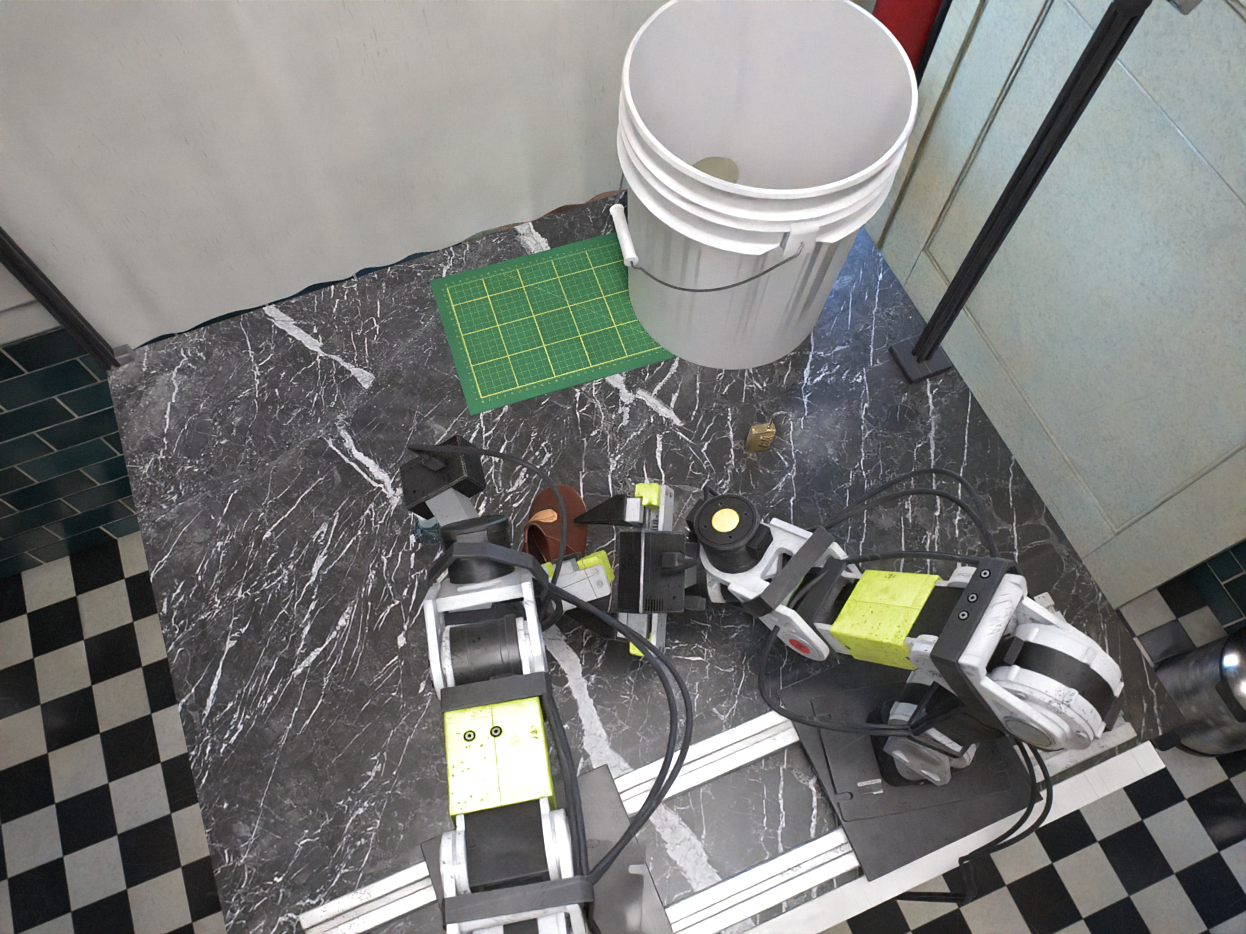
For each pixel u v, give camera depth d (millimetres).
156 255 1108
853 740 964
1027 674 645
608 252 1287
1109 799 1750
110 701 1820
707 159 1197
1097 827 1729
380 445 1165
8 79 857
